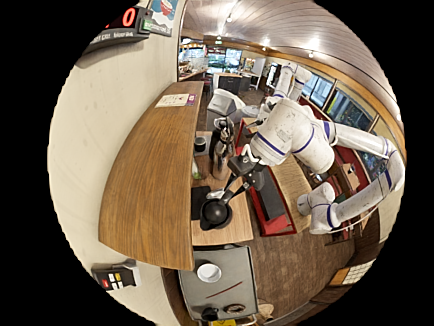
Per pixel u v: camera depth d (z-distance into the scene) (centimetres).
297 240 112.3
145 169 18.3
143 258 8.7
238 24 123.6
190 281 31.4
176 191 17.1
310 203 63.3
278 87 57.4
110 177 15.0
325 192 52.8
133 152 20.1
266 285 69.6
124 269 7.6
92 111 8.4
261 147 26.2
